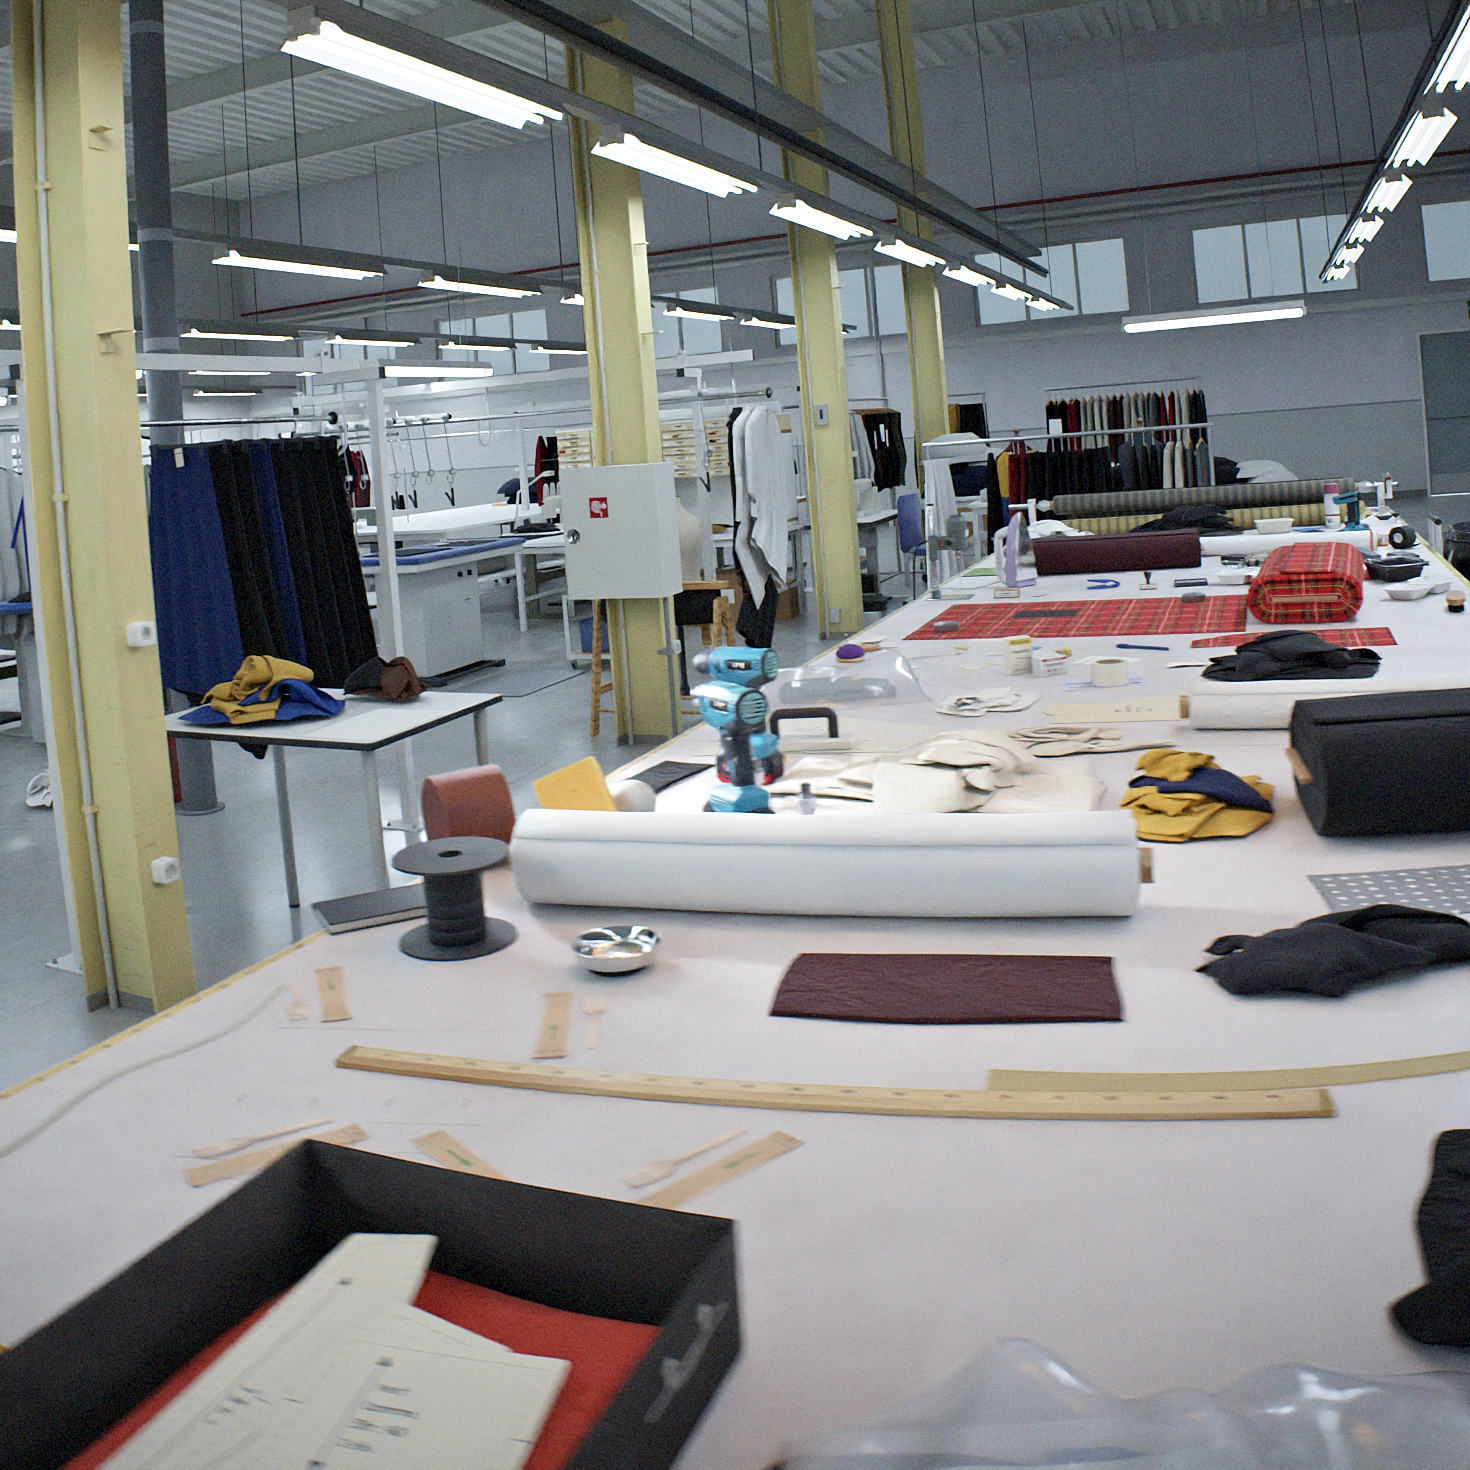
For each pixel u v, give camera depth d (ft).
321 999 5.118
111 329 11.891
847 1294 2.995
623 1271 2.927
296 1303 2.769
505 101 16.065
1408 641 10.119
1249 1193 3.165
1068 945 5.060
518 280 36.072
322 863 16.668
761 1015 4.727
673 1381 2.446
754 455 23.452
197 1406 2.392
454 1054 4.579
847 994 4.798
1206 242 57.419
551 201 71.847
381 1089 4.325
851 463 31.650
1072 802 6.836
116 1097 4.294
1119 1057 4.066
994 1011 4.490
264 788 20.854
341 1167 3.262
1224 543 16.917
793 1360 2.758
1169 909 5.291
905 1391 2.601
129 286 12.121
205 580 16.530
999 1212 3.276
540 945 5.619
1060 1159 3.500
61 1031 11.565
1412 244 53.117
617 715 22.261
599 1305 2.957
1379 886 5.152
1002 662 11.204
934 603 15.220
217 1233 2.967
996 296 61.771
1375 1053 3.788
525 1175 3.710
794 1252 3.204
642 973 5.225
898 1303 2.933
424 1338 2.623
